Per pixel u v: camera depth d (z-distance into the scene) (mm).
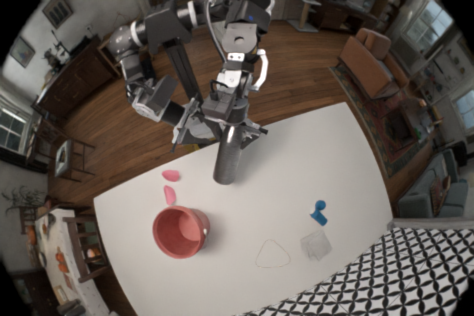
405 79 1033
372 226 590
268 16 214
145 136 1501
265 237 605
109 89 1726
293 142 697
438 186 756
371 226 591
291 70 1682
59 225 554
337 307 327
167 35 333
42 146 1273
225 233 611
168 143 1472
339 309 311
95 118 1608
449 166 851
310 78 1656
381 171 1372
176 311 505
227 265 577
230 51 229
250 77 260
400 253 351
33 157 892
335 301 364
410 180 1328
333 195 638
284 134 707
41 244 472
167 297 526
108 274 1113
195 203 641
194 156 688
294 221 617
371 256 487
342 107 747
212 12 275
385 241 507
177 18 287
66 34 612
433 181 877
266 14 209
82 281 350
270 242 599
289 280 552
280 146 693
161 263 573
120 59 329
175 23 301
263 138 703
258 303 526
